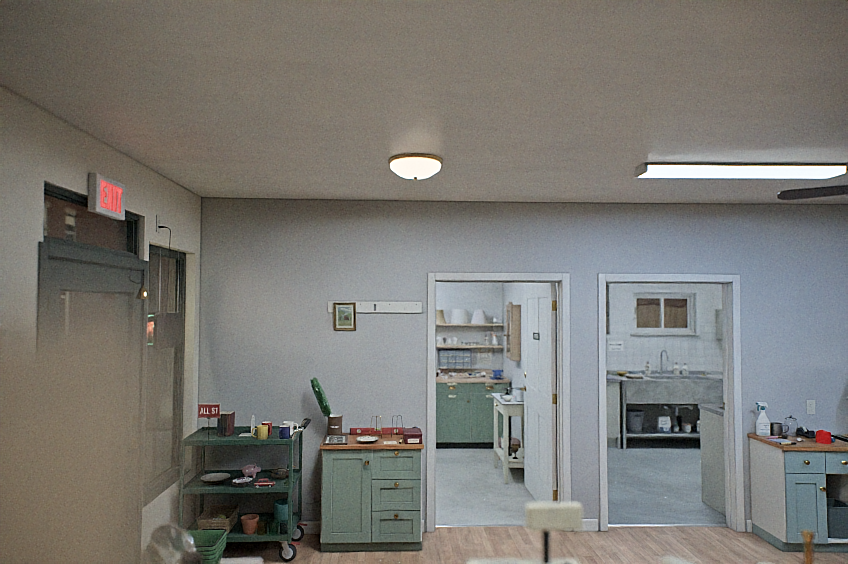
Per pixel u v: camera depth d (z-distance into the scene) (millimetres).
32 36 1992
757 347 5009
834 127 2941
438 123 2851
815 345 5030
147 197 3806
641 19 1832
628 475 6522
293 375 4837
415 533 4435
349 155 3464
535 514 1671
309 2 1734
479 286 8282
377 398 4861
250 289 4840
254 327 4833
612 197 4758
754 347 5008
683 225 5010
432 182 4201
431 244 4914
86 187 3067
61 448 96
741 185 4300
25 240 2575
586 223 4975
